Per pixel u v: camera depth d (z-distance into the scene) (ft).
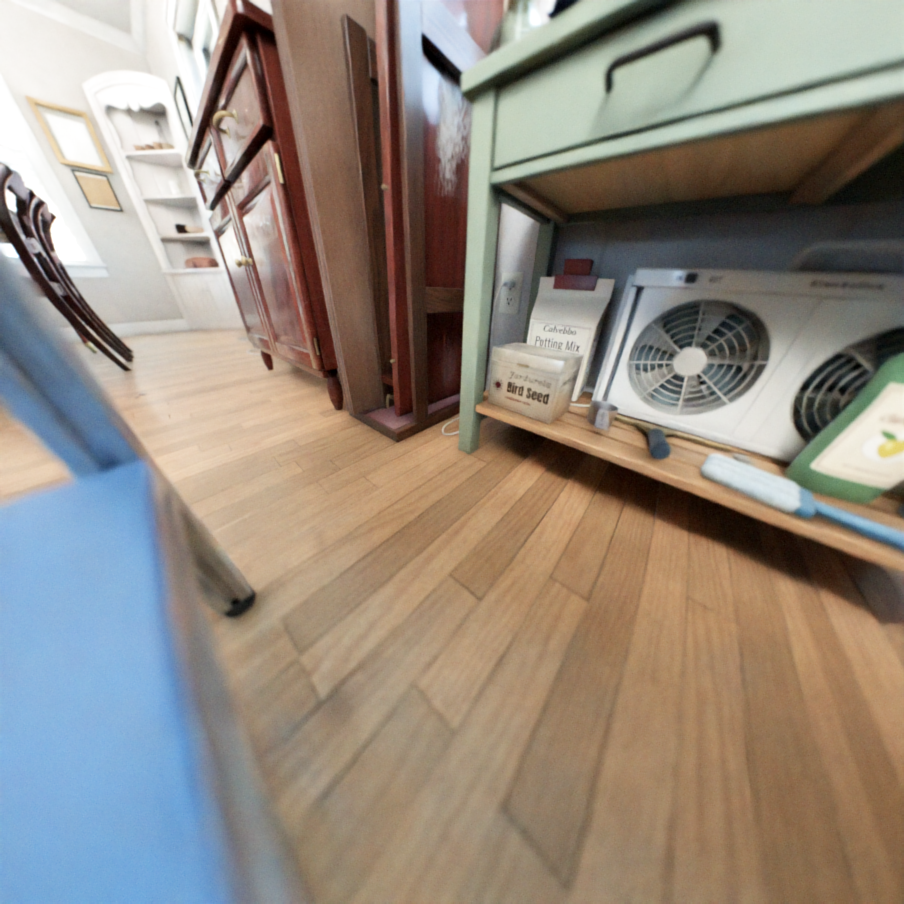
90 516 0.420
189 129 5.836
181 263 8.362
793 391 1.126
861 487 0.923
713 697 0.750
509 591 1.081
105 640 0.264
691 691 0.767
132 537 0.388
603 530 1.377
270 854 0.213
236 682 0.764
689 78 0.651
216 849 0.170
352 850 0.511
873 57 0.474
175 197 7.117
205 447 1.993
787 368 1.107
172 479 1.629
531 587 1.097
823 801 0.555
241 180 1.905
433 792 0.593
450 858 0.507
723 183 1.041
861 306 0.905
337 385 2.523
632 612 0.995
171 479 1.629
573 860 0.504
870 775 0.585
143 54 6.130
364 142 1.474
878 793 0.559
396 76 1.157
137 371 4.035
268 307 2.606
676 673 0.811
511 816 0.560
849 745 0.636
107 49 5.736
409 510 1.486
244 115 1.564
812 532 0.860
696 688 0.773
